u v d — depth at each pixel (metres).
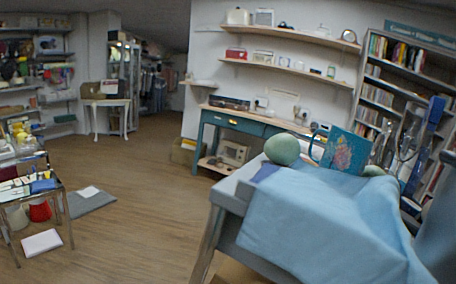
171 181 2.288
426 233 0.117
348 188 0.263
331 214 0.165
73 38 2.996
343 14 0.843
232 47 1.733
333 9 0.881
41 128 3.273
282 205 0.194
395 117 0.939
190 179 2.349
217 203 0.256
